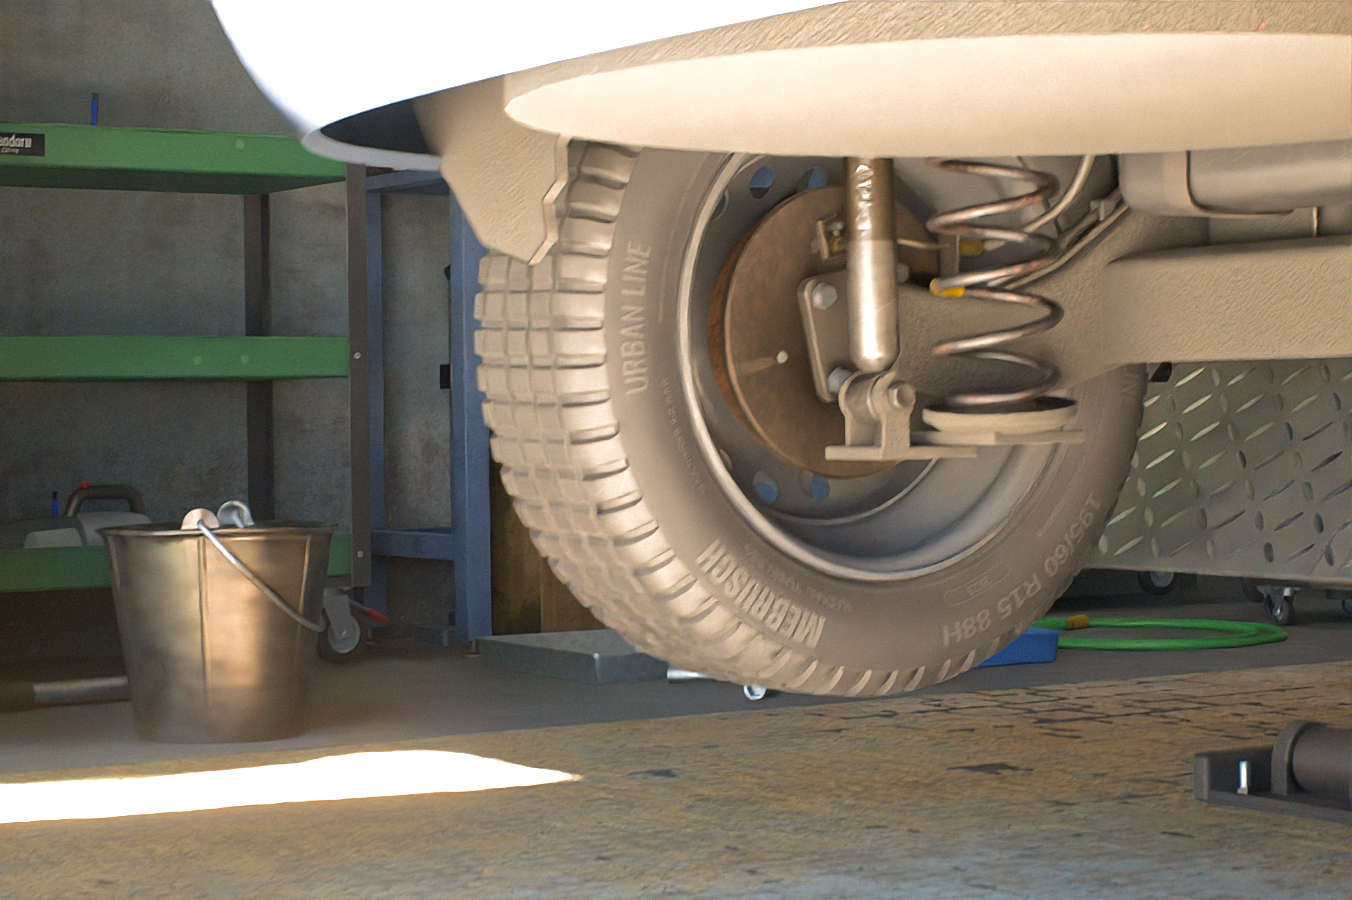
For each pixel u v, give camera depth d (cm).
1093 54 140.6
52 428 468.2
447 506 509.5
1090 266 233.4
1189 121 174.6
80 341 425.0
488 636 449.9
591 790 299.6
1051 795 291.3
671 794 295.7
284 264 491.3
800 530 234.3
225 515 369.1
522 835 268.3
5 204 463.5
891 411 221.0
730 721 363.4
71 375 424.3
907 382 221.9
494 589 474.6
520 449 224.1
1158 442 270.4
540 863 251.4
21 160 419.7
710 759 324.1
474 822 276.7
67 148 423.7
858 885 237.5
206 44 482.9
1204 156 202.3
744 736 346.5
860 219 221.1
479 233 209.5
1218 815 275.4
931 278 240.3
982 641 235.4
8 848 264.0
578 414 215.7
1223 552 250.6
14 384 464.6
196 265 482.2
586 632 458.6
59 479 469.0
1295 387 261.6
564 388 216.0
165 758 331.3
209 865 252.1
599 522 219.8
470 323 459.2
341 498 497.7
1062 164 239.7
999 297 226.8
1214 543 252.5
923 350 230.3
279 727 348.5
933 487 242.6
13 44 464.0
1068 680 411.8
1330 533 242.2
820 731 351.2
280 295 490.9
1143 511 263.7
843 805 285.7
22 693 385.7
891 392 220.2
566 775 312.1
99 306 472.6
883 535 238.3
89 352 425.8
